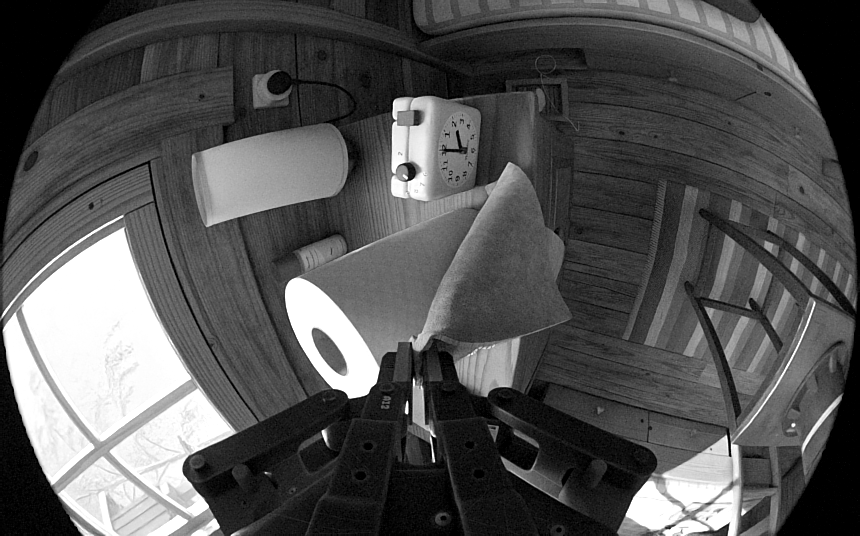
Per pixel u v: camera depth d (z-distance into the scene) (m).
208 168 0.203
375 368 0.153
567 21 0.308
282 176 0.278
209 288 0.341
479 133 0.268
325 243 0.475
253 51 0.273
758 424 0.126
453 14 0.395
